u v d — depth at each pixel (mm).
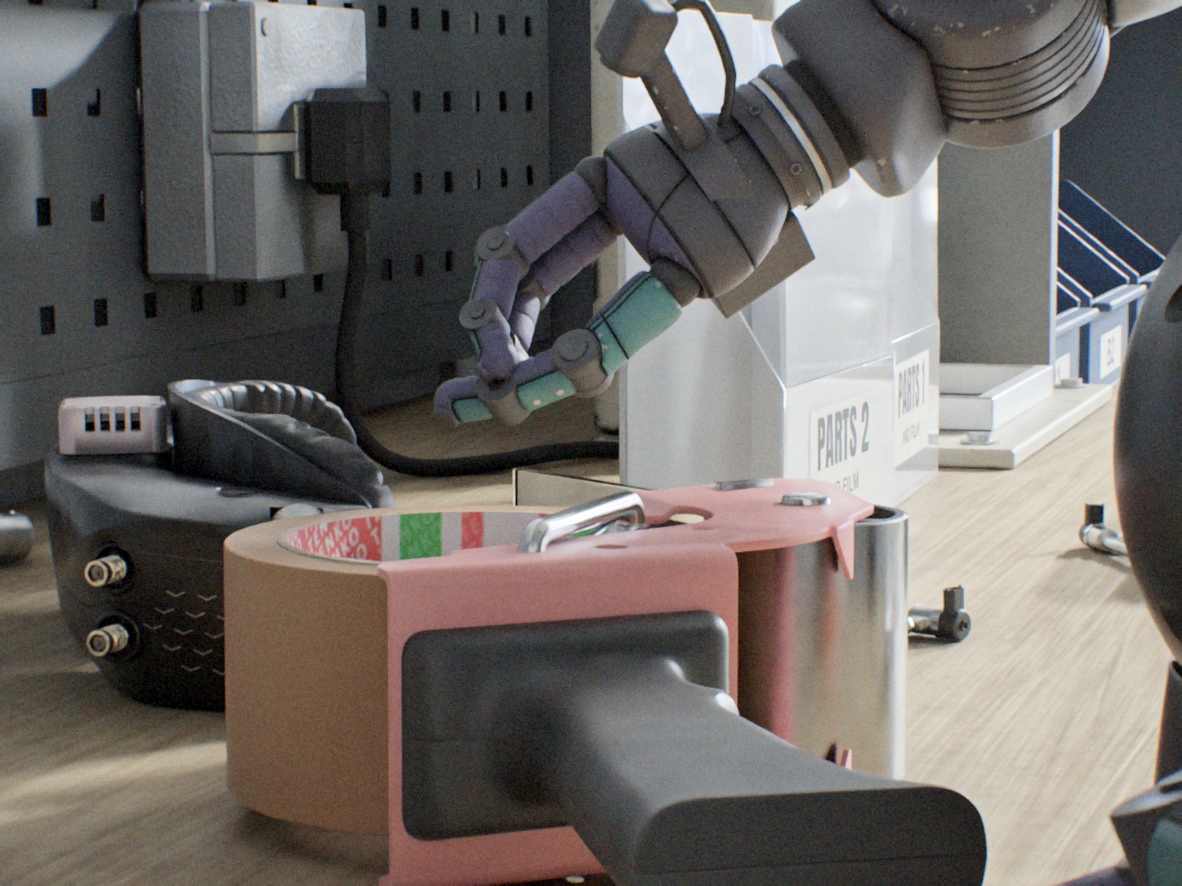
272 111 1024
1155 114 2217
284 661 527
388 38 1253
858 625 559
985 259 1427
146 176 1029
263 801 535
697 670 501
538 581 495
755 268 736
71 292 990
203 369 1089
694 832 398
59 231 981
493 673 485
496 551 507
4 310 947
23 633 762
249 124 1013
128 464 708
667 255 727
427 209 1303
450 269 1461
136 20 1030
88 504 667
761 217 728
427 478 1070
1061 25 722
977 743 622
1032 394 1225
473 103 1502
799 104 730
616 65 699
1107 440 1172
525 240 743
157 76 1023
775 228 732
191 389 758
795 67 739
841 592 557
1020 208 1418
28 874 523
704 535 528
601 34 704
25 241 959
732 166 725
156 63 1022
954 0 717
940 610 740
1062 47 730
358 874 520
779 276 772
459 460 1075
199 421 702
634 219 734
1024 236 1419
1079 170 2242
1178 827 154
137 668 665
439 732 483
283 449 677
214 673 655
